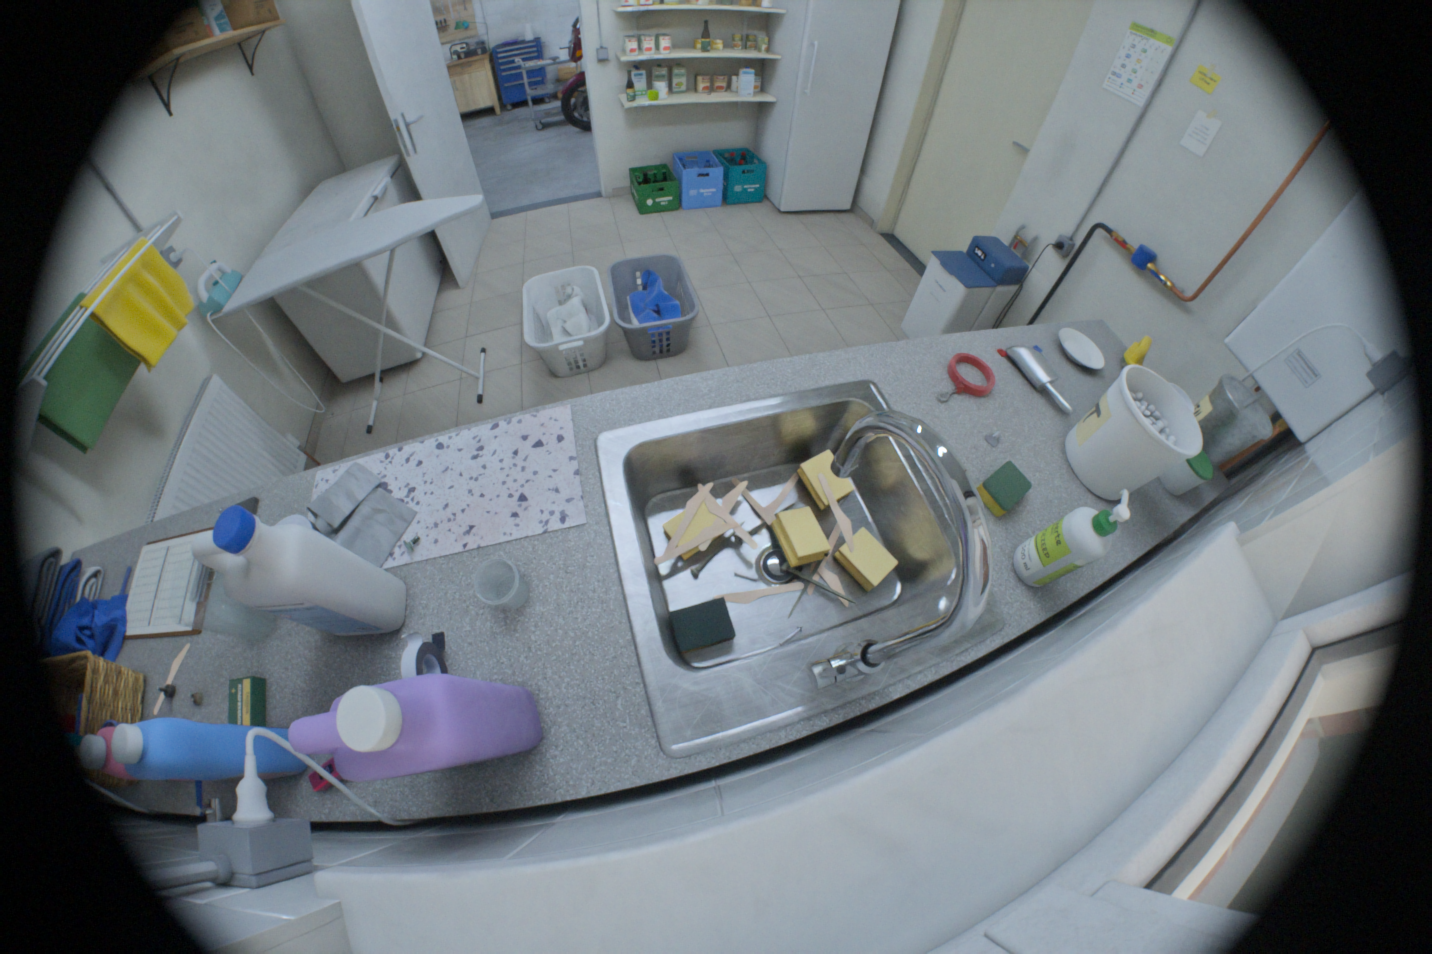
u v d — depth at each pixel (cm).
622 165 280.5
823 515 83.2
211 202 98.7
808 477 81.5
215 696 41.0
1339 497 21.0
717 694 50.5
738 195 289.7
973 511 25.6
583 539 60.8
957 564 60.4
